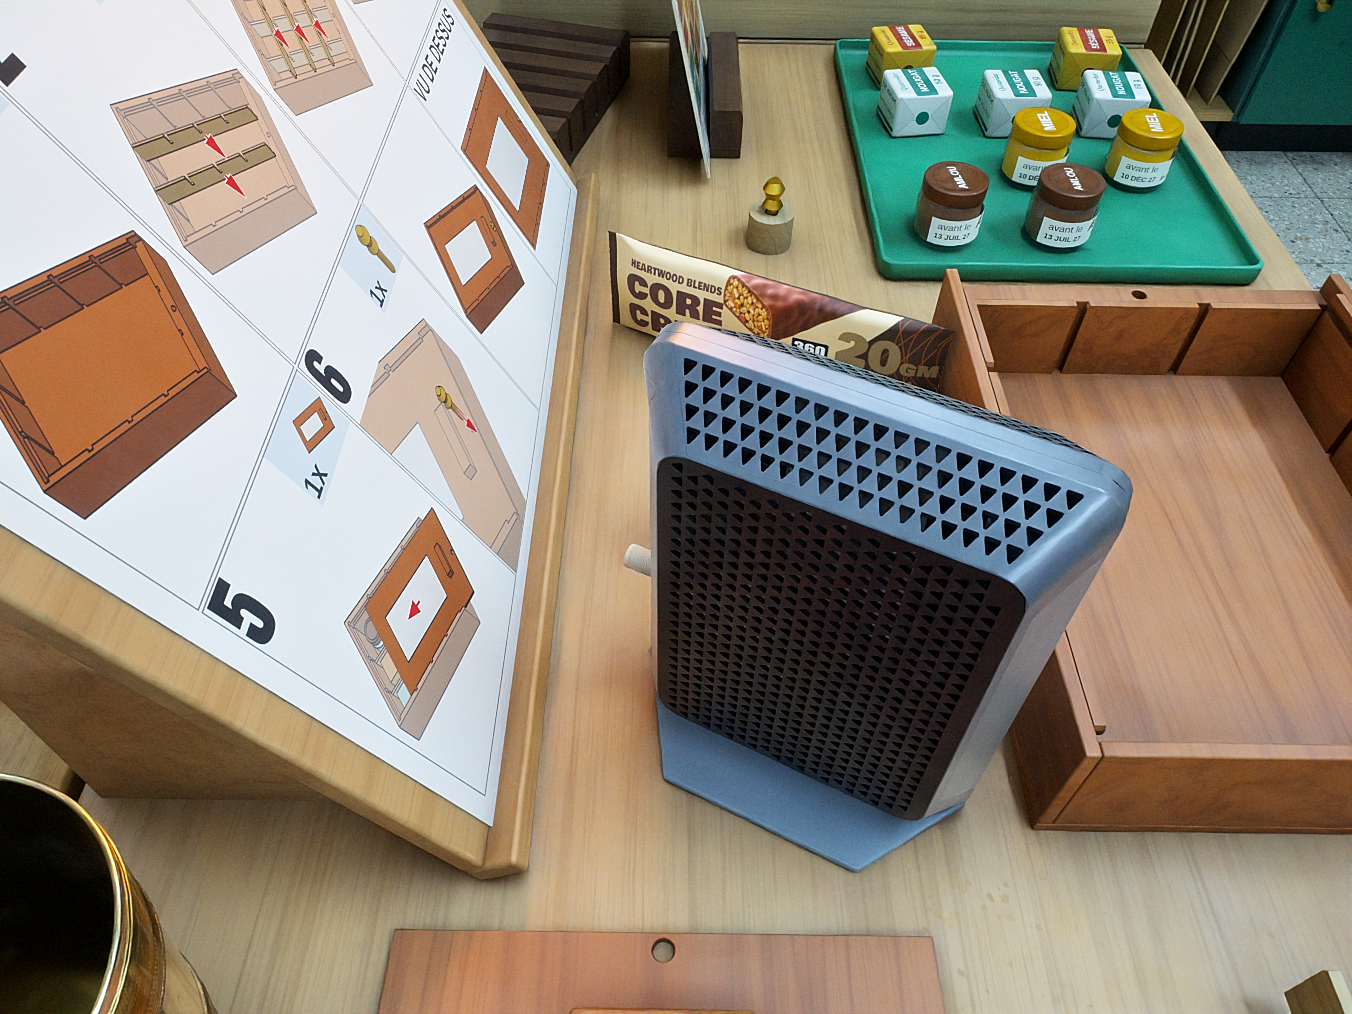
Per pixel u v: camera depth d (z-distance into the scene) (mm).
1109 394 520
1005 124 687
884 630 276
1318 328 499
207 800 375
